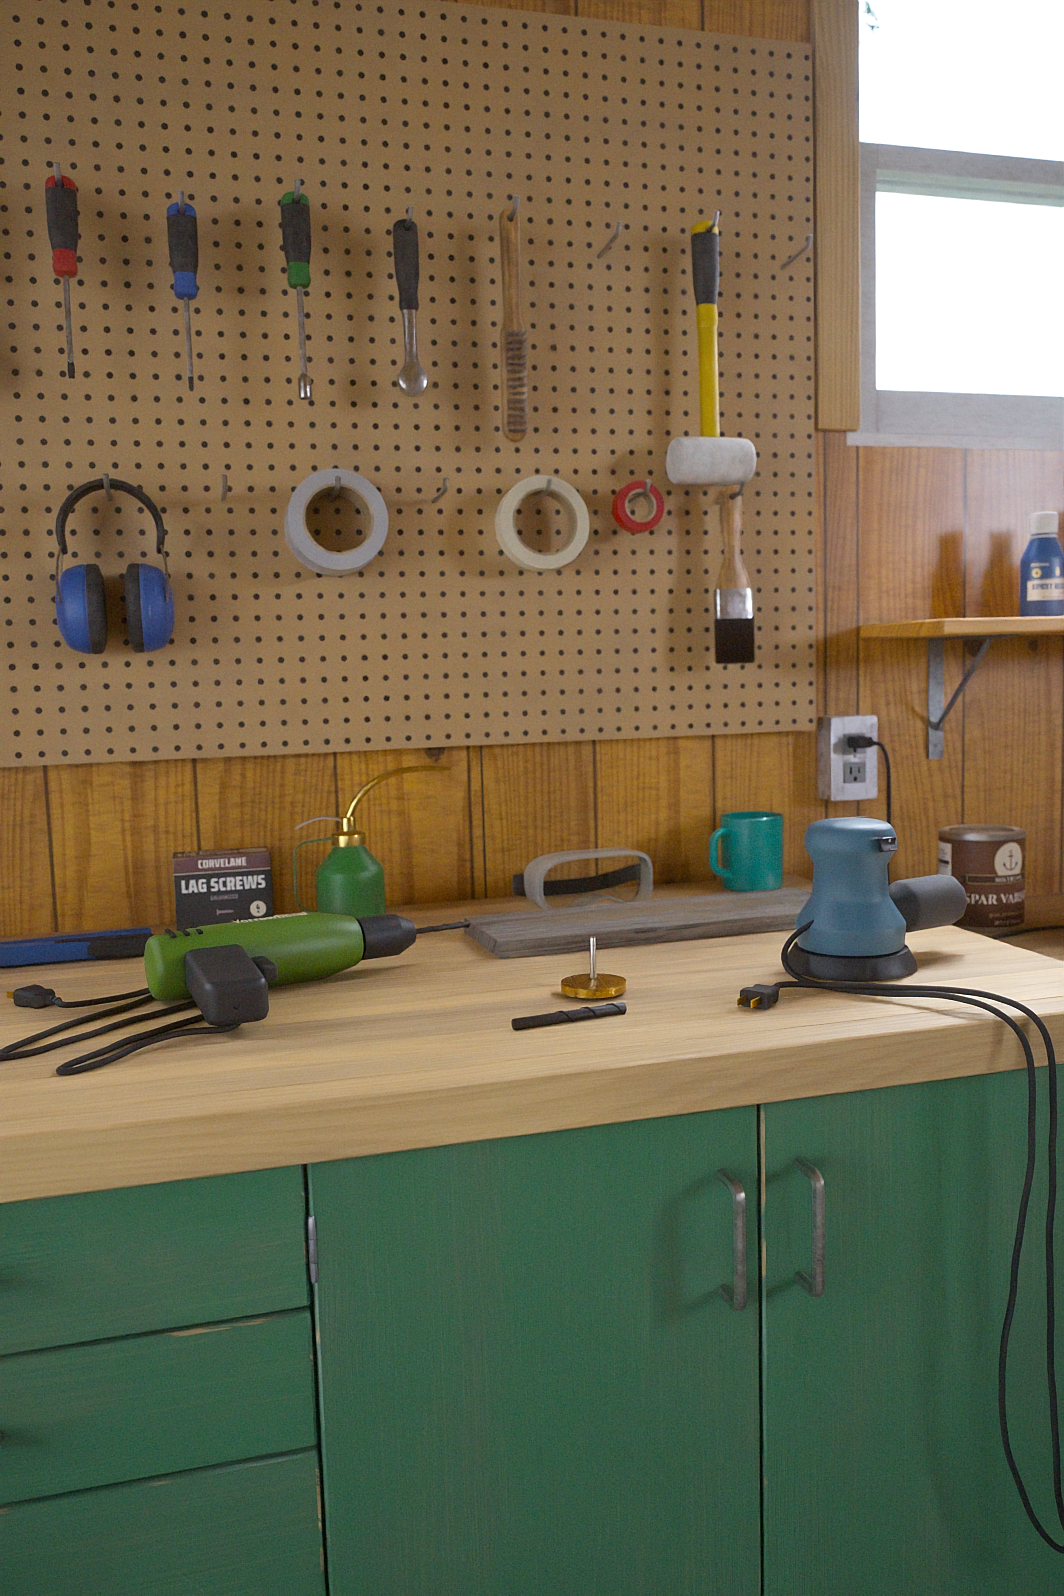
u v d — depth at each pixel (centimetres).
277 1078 92.1
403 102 147.1
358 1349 91.7
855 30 162.6
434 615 154.0
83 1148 83.1
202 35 140.5
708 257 153.5
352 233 147.0
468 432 153.0
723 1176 97.1
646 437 159.1
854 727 169.4
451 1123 89.9
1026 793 182.6
